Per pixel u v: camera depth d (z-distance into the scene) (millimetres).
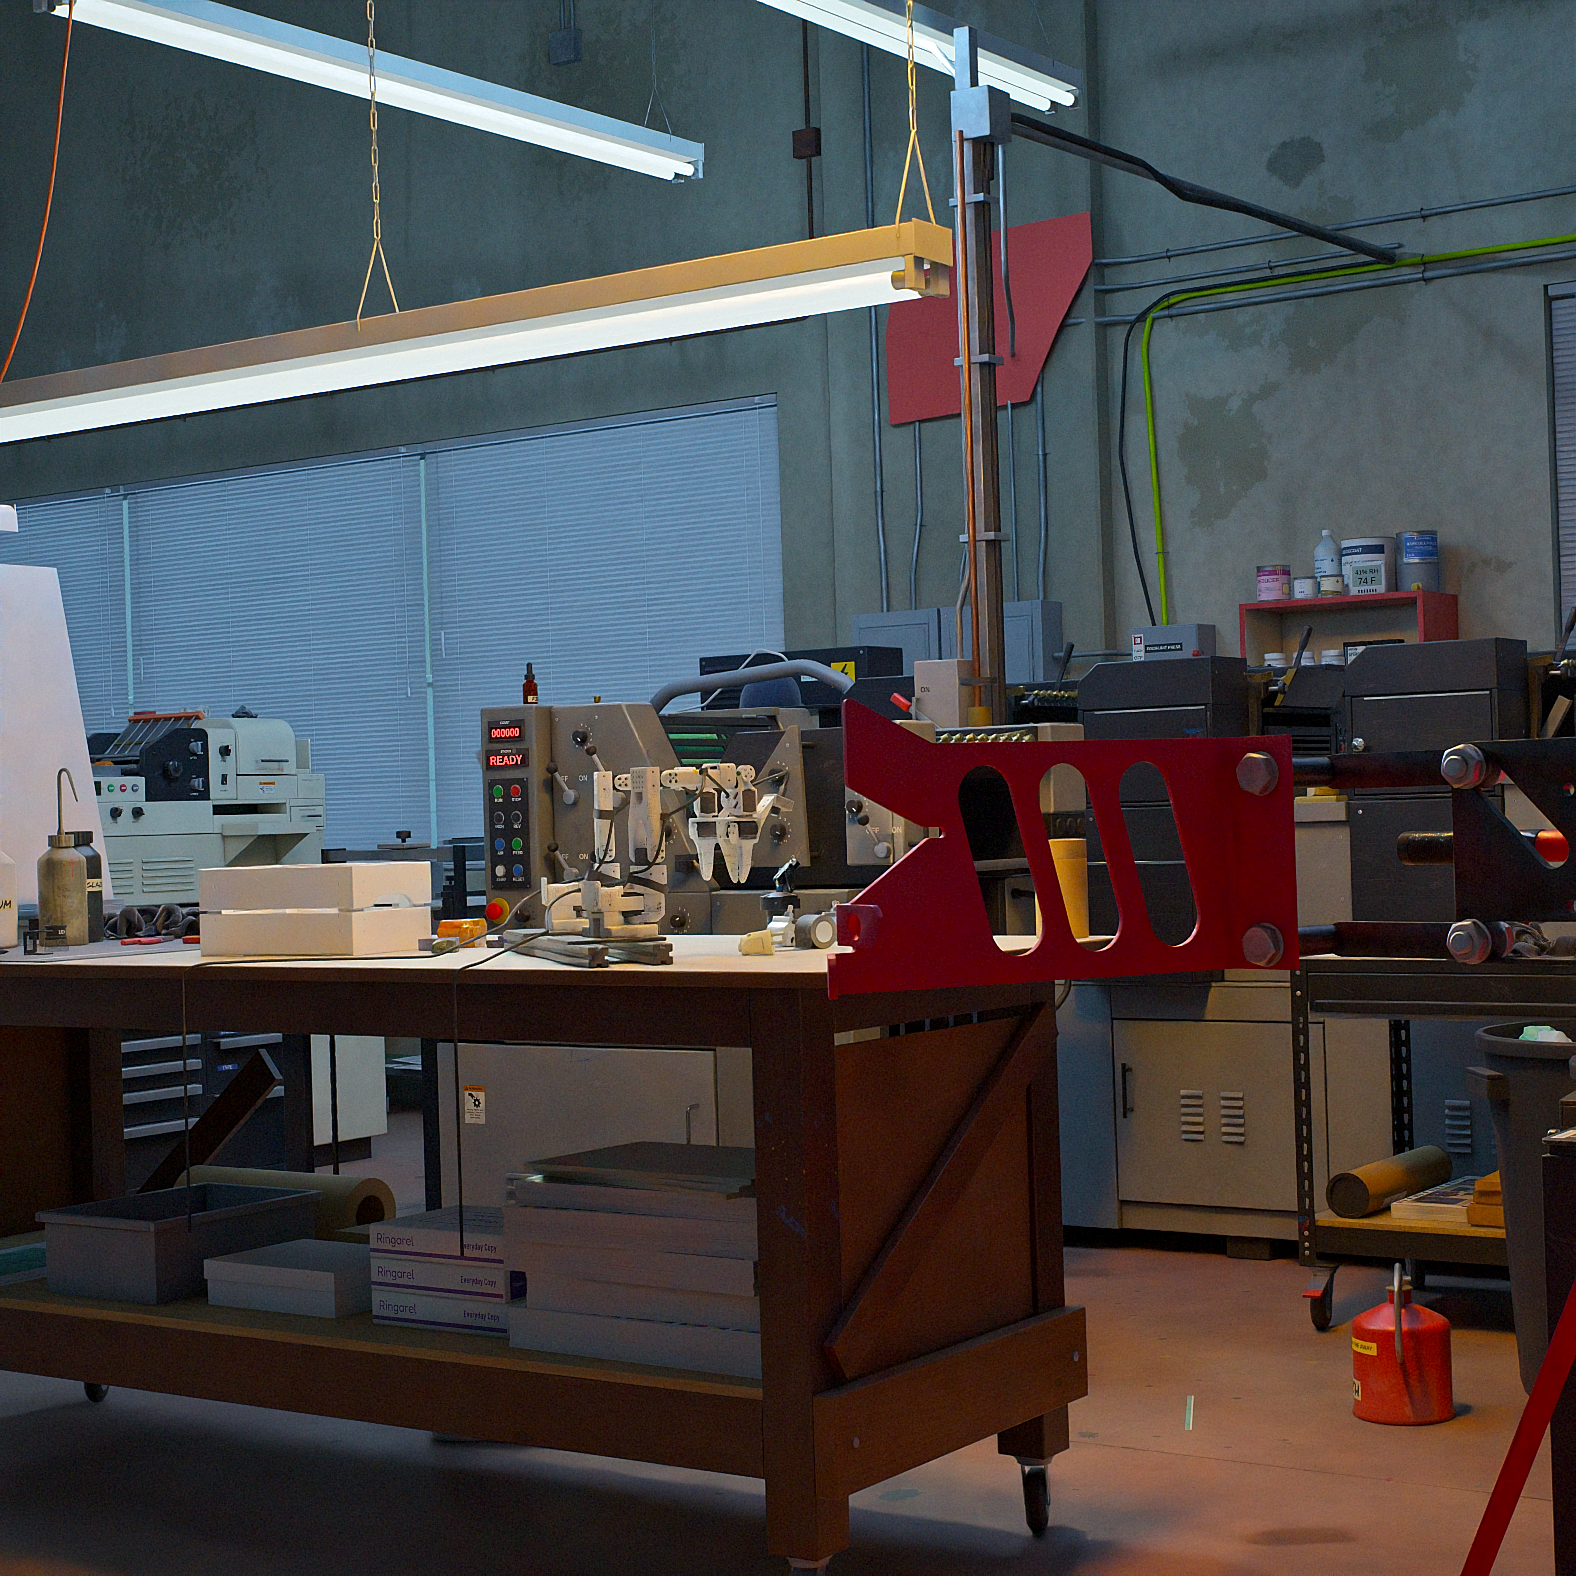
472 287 10817
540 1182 3974
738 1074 5529
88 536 12187
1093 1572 3976
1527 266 8340
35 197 12327
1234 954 2622
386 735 11150
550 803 5803
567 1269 3936
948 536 9435
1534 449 8334
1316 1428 4837
